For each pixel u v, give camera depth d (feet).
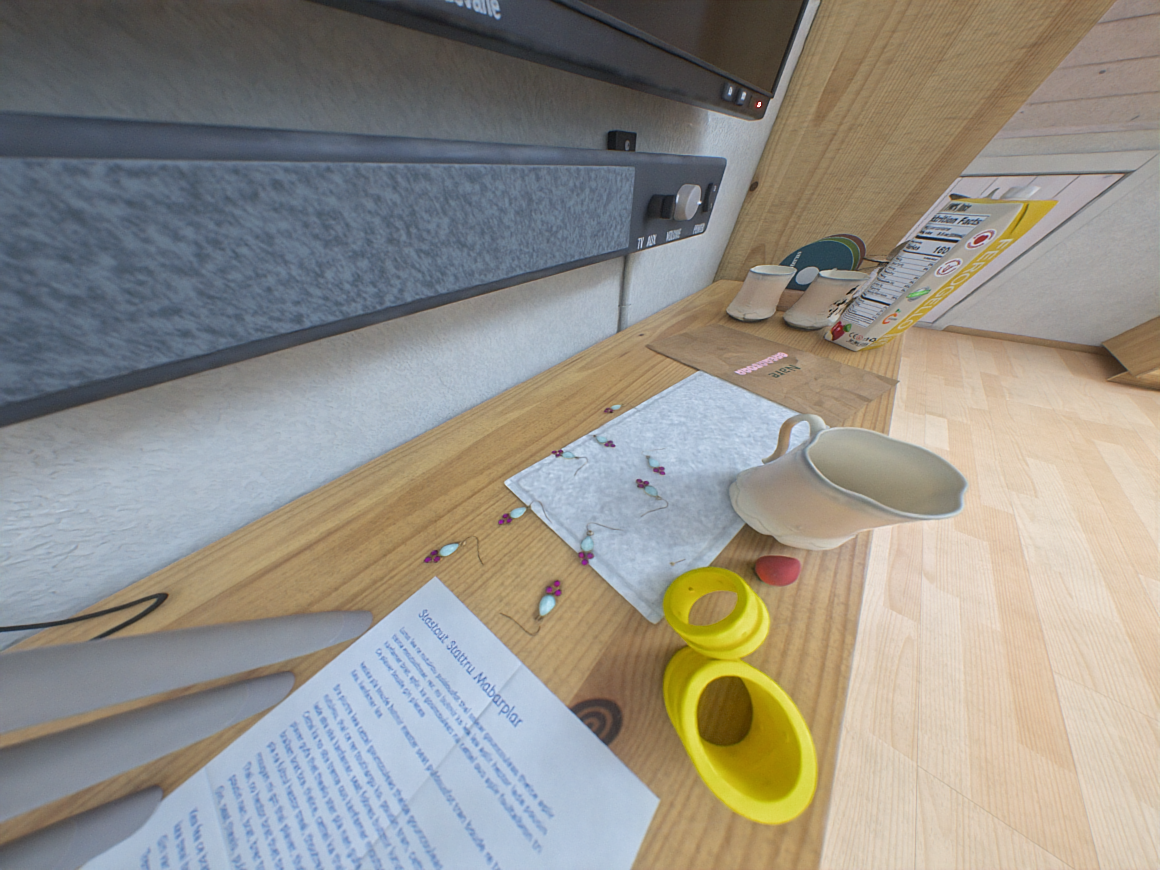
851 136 1.469
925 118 1.319
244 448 0.676
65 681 0.220
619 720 0.423
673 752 0.398
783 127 1.567
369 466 0.820
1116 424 3.019
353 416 0.825
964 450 2.790
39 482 0.488
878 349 1.290
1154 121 2.812
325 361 0.691
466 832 0.353
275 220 0.341
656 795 0.371
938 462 0.436
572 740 0.409
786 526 0.528
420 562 0.608
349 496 0.742
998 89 1.181
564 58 0.511
